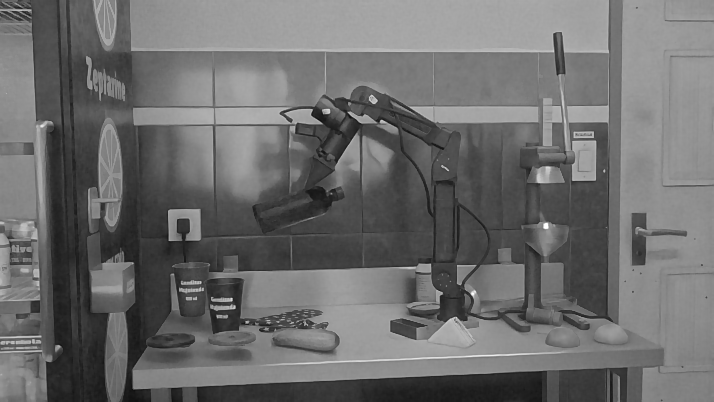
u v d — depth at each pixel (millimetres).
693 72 2157
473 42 2089
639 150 2158
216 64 2007
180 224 1964
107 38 1649
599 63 2125
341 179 2065
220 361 1494
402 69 2064
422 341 1636
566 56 2113
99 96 1563
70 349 1329
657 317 2198
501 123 2107
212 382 1460
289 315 1907
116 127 1727
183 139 2010
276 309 1995
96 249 1502
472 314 1805
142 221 2013
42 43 1289
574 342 1569
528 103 2110
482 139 2102
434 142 1728
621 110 2145
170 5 1991
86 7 1470
